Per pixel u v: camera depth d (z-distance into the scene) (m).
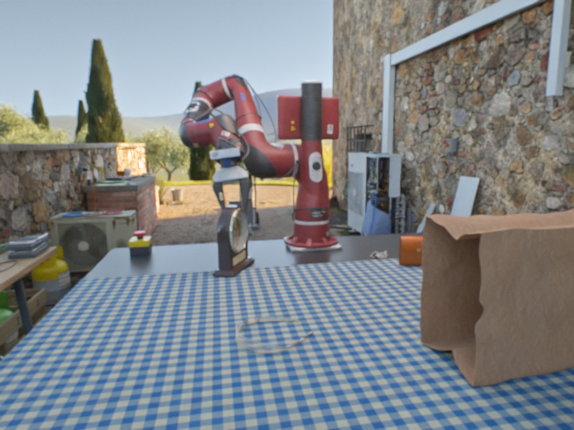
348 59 7.107
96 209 4.782
